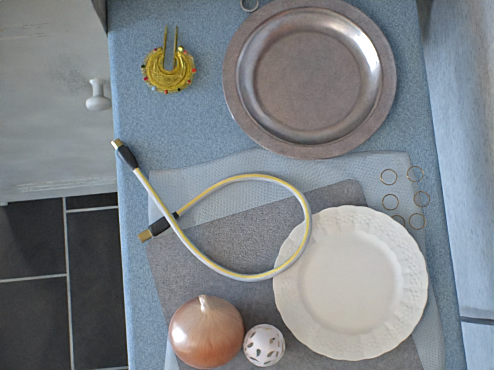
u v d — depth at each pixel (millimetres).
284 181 1011
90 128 1403
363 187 1023
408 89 1050
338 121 1039
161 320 989
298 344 983
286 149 1014
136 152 1027
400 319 978
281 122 1037
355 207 1000
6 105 1266
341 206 999
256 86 1045
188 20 1062
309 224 984
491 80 1081
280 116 1038
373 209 999
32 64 1132
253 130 1018
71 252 1888
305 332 971
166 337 985
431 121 1045
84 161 1578
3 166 1557
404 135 1038
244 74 1042
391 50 1042
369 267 997
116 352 1847
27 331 1852
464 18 1181
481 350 1261
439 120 1393
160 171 1022
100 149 1517
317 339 971
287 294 981
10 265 1880
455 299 1002
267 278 978
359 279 994
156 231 996
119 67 1048
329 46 1057
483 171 1158
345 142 1017
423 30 1449
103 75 1193
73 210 1907
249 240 1006
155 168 1024
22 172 1606
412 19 1068
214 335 910
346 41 1058
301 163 1028
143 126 1034
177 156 1027
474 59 1151
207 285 994
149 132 1033
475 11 1124
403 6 1071
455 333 992
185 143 1031
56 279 1876
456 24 1227
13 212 1903
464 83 1214
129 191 1018
